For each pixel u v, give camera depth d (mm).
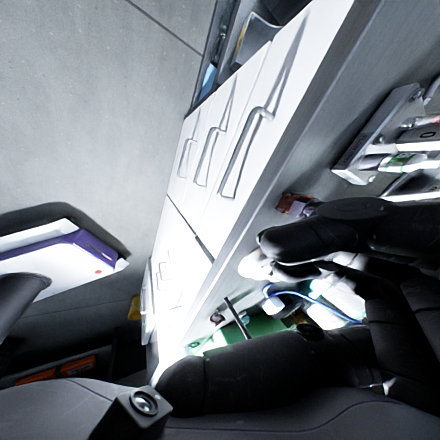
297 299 491
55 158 670
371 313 89
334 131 168
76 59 536
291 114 175
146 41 573
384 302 87
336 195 257
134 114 684
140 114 693
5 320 527
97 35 524
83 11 487
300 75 171
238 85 291
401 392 62
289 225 57
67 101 586
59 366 1346
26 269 669
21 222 762
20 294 609
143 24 548
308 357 79
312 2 168
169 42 597
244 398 61
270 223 229
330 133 168
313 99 148
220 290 305
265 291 398
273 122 199
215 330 470
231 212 261
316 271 109
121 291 1372
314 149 173
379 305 87
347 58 127
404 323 76
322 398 59
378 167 181
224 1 533
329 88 136
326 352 82
